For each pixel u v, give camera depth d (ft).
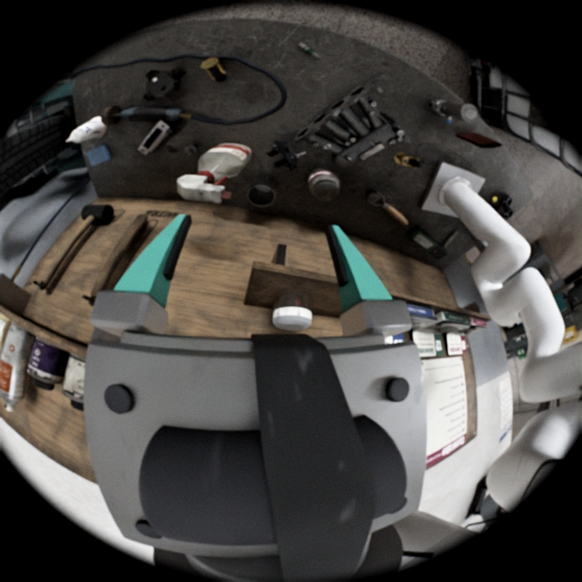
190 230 1.429
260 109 0.838
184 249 1.318
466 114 0.355
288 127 0.983
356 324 0.183
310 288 0.984
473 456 0.932
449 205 1.209
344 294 0.217
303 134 0.996
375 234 1.960
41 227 1.008
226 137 1.050
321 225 1.927
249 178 1.434
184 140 1.021
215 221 1.554
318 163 1.270
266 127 0.985
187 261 1.272
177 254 0.191
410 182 1.278
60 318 0.742
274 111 0.840
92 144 0.752
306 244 1.688
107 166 1.047
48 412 0.395
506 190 0.915
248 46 0.316
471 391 1.335
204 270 1.274
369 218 1.762
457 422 1.092
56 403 0.467
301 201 1.658
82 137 0.524
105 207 1.092
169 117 0.727
